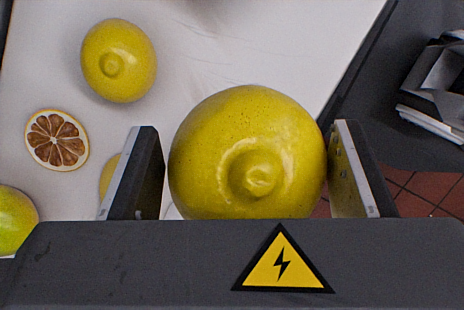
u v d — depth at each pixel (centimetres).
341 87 99.7
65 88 35.7
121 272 7.5
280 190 12.2
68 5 32.5
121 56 28.2
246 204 12.3
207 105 12.5
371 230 7.7
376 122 106.2
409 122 106.2
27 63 34.7
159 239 7.9
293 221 8.0
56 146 38.1
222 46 34.0
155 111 36.8
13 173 39.9
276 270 7.2
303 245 7.6
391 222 7.8
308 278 7.1
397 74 100.1
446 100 71.5
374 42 95.2
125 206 10.3
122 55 28.2
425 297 6.7
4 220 35.6
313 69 34.9
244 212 12.5
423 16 93.6
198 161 12.1
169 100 36.3
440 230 7.6
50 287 7.4
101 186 40.2
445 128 91.0
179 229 8.1
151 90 35.8
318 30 33.3
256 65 34.7
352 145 11.6
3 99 36.2
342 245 7.5
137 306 7.0
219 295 7.0
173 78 35.3
